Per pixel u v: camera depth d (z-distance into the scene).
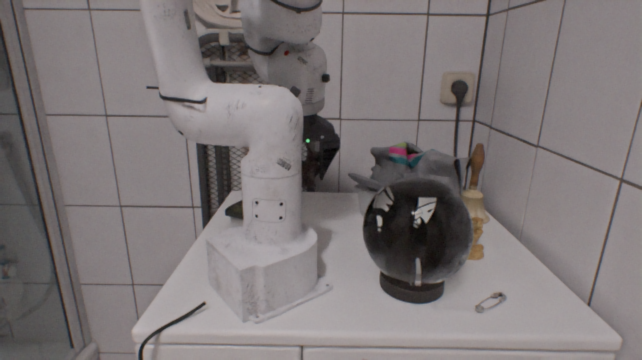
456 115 0.939
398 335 0.455
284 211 0.481
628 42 0.481
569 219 0.591
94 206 1.052
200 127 0.461
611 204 0.505
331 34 0.912
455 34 0.909
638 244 0.461
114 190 1.036
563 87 0.610
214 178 1.001
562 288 0.550
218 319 0.474
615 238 0.498
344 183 1.025
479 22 0.901
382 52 0.923
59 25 0.911
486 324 0.472
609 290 0.507
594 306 0.534
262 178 0.465
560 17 0.622
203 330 0.456
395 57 0.926
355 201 0.877
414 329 0.461
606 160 0.515
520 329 0.464
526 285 0.556
